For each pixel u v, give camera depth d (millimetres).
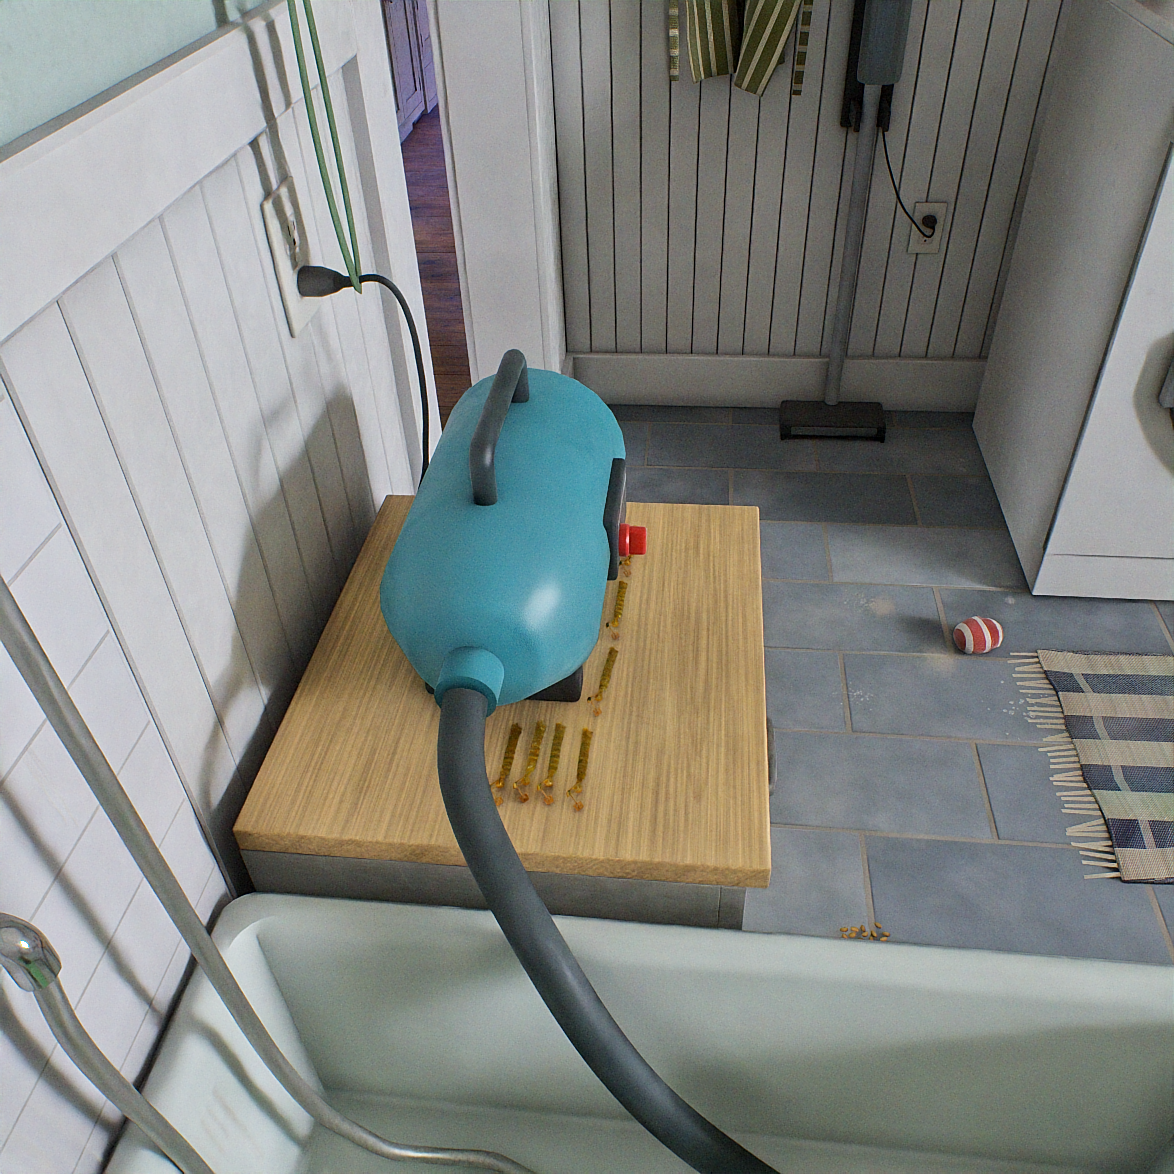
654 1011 713
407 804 757
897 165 2220
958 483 2317
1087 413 1733
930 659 1878
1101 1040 670
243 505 794
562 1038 754
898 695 1811
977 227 2284
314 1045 810
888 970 662
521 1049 773
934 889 1505
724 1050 737
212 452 740
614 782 765
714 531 1005
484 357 2246
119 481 623
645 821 736
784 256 2377
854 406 2493
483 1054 786
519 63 1856
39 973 463
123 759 599
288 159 850
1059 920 1457
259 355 811
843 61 2104
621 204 2344
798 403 2515
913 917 1471
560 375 891
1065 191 1888
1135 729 1716
